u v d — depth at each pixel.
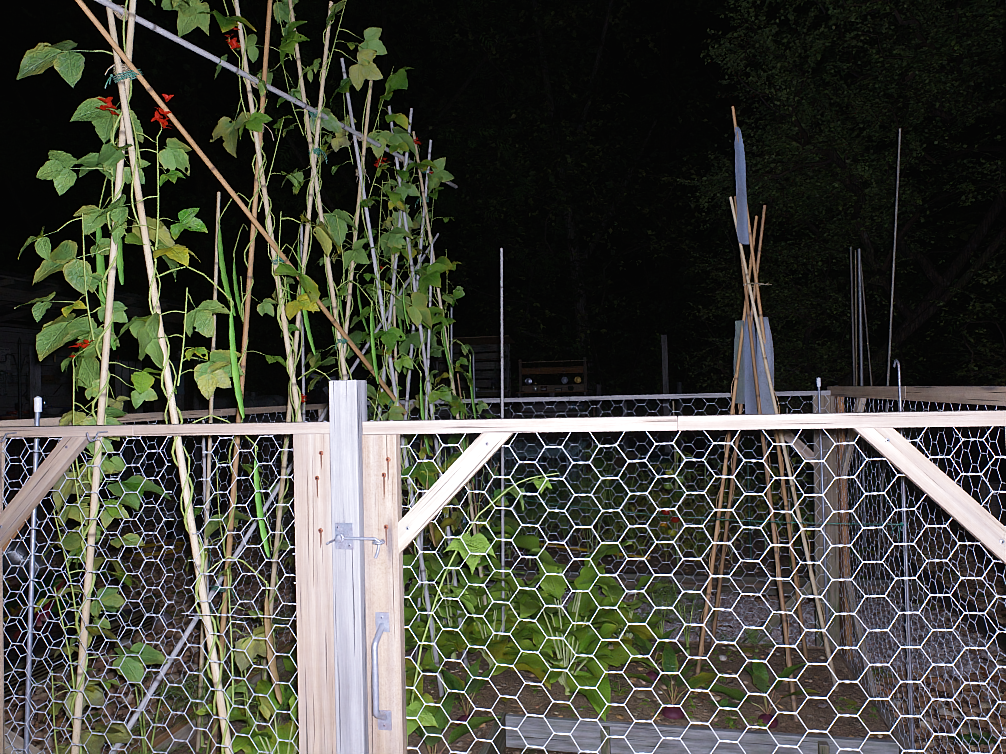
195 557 1.367
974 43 5.337
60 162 1.394
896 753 1.833
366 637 1.175
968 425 0.996
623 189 11.756
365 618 1.195
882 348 6.314
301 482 1.213
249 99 1.801
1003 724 2.125
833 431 2.582
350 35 13.292
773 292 6.595
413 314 2.229
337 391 1.193
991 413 0.990
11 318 9.334
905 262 11.039
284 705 1.994
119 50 1.353
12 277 7.884
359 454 1.192
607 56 11.998
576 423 1.111
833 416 1.033
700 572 3.636
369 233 2.268
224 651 1.852
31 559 1.499
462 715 2.045
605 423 1.102
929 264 6.318
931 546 4.426
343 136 2.160
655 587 2.475
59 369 10.321
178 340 10.727
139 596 3.718
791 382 6.387
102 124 1.548
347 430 1.188
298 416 1.748
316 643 1.201
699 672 2.223
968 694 2.327
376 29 2.066
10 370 9.532
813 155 5.543
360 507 1.189
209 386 1.475
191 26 1.778
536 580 2.566
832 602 2.570
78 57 1.464
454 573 2.440
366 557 1.177
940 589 3.450
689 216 13.418
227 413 2.242
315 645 1.202
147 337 1.288
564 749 2.012
